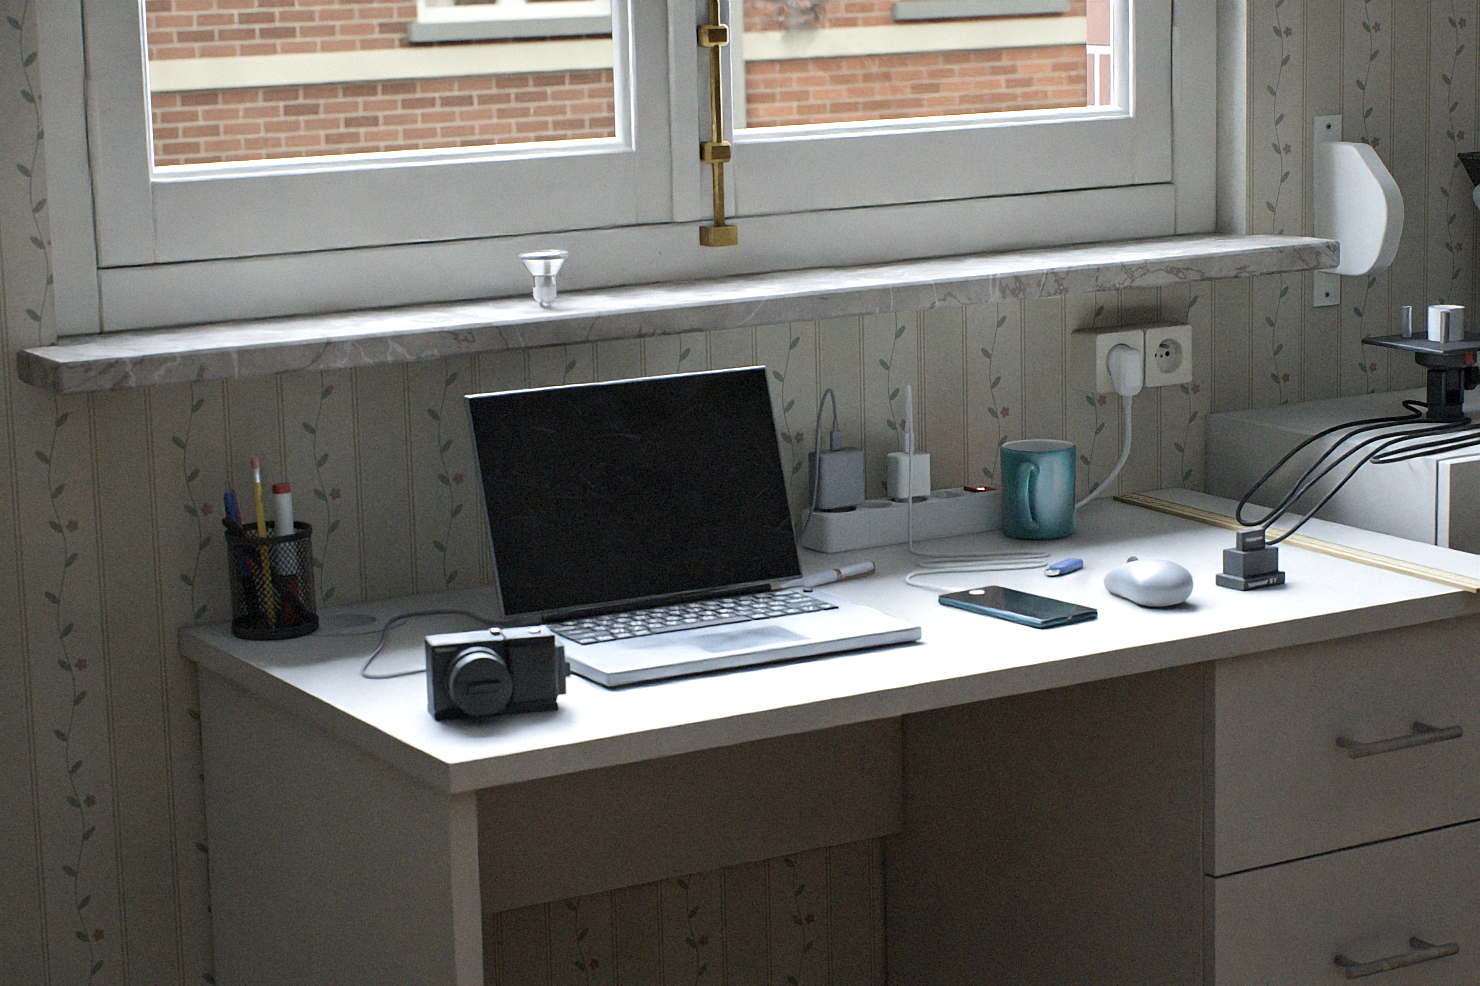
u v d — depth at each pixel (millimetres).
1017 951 3277
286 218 3088
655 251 3300
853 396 3391
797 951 3457
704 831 3311
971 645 2881
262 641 2968
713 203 3311
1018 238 3532
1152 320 3581
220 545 3046
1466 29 3758
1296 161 3655
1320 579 3123
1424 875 3117
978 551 3298
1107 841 3119
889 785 3424
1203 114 3640
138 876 3052
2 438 2921
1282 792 3007
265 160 3091
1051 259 3435
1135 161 3603
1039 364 3510
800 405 3358
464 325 3014
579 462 2996
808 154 3380
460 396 3154
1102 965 3150
